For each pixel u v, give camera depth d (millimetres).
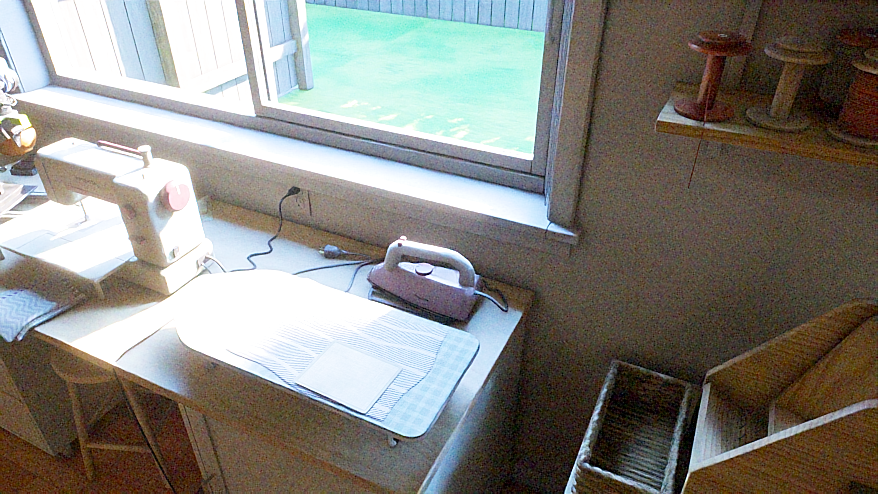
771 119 925
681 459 1234
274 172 1683
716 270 1259
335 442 1111
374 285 1468
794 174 1100
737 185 1154
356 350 1181
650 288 1349
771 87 1047
